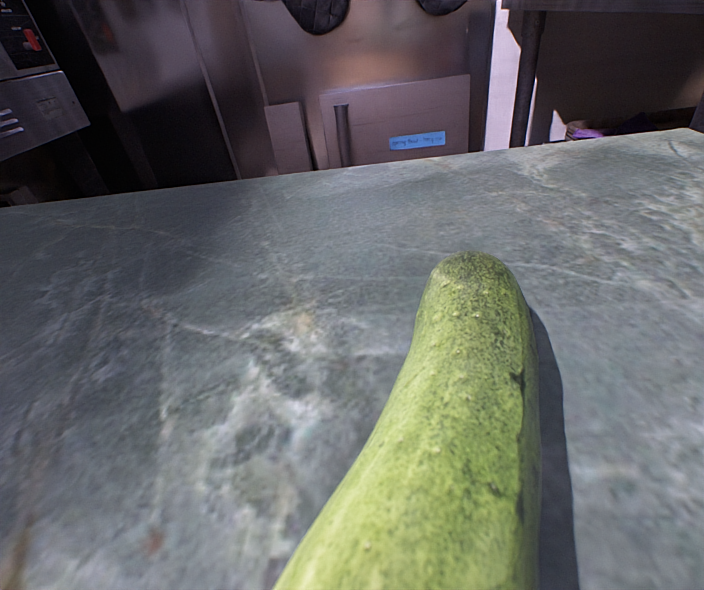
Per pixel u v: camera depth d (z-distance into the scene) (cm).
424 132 104.1
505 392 8.9
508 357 9.8
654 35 92.1
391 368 14.7
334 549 6.4
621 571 8.8
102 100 110.1
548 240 20.4
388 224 24.5
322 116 104.5
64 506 12.0
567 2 57.0
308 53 99.2
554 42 94.3
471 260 13.5
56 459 13.5
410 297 18.1
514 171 28.6
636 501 10.0
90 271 24.9
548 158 29.7
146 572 10.2
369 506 6.7
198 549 10.5
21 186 129.5
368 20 93.9
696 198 21.8
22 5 88.8
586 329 15.0
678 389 12.4
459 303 11.4
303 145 108.9
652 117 86.1
